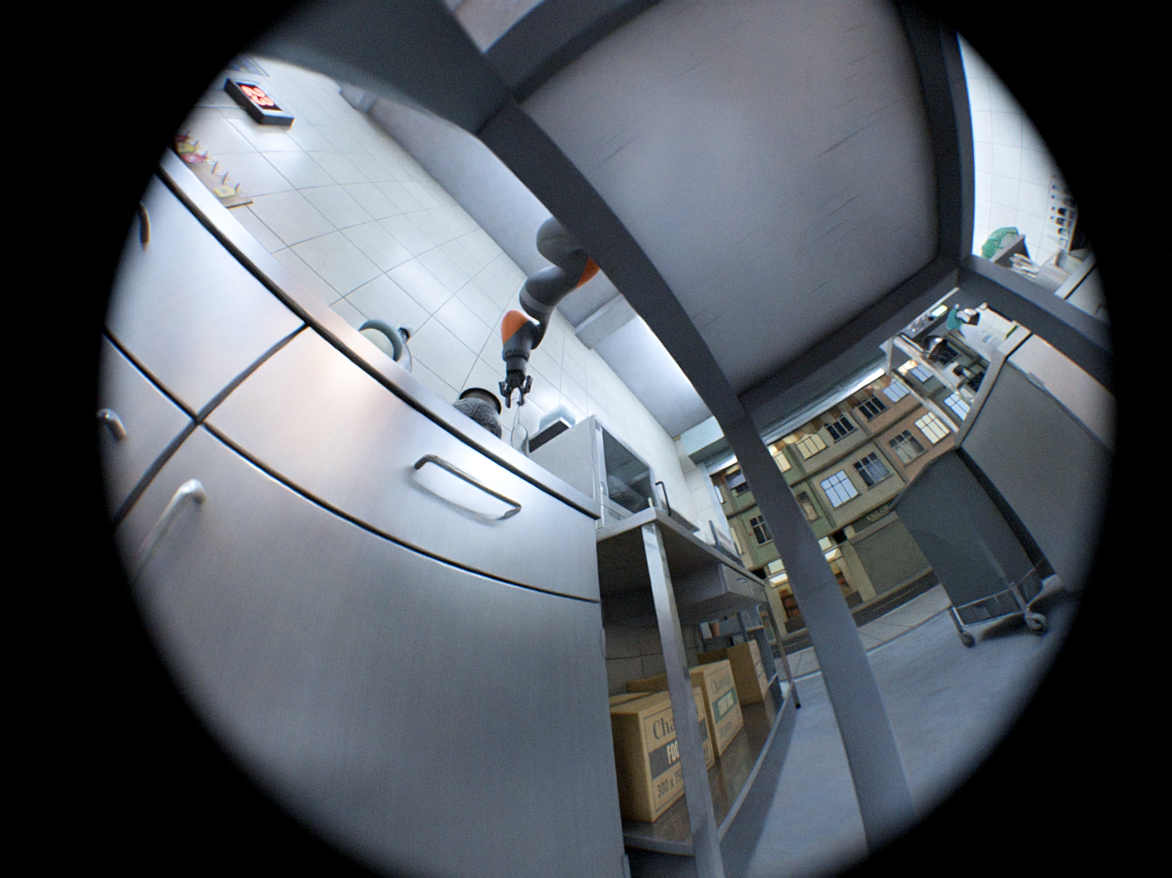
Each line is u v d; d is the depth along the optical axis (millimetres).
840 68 86
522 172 122
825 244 181
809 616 139
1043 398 268
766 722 625
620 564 815
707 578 933
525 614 337
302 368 228
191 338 112
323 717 97
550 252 704
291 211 592
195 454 102
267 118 434
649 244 182
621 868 127
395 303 971
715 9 73
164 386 84
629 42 92
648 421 3546
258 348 182
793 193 155
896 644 1194
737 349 248
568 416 1825
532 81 95
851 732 77
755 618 2145
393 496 275
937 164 112
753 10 70
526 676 276
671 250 186
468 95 70
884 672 864
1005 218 949
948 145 90
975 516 604
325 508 207
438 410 387
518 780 171
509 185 1923
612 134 131
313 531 179
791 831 198
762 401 263
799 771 420
